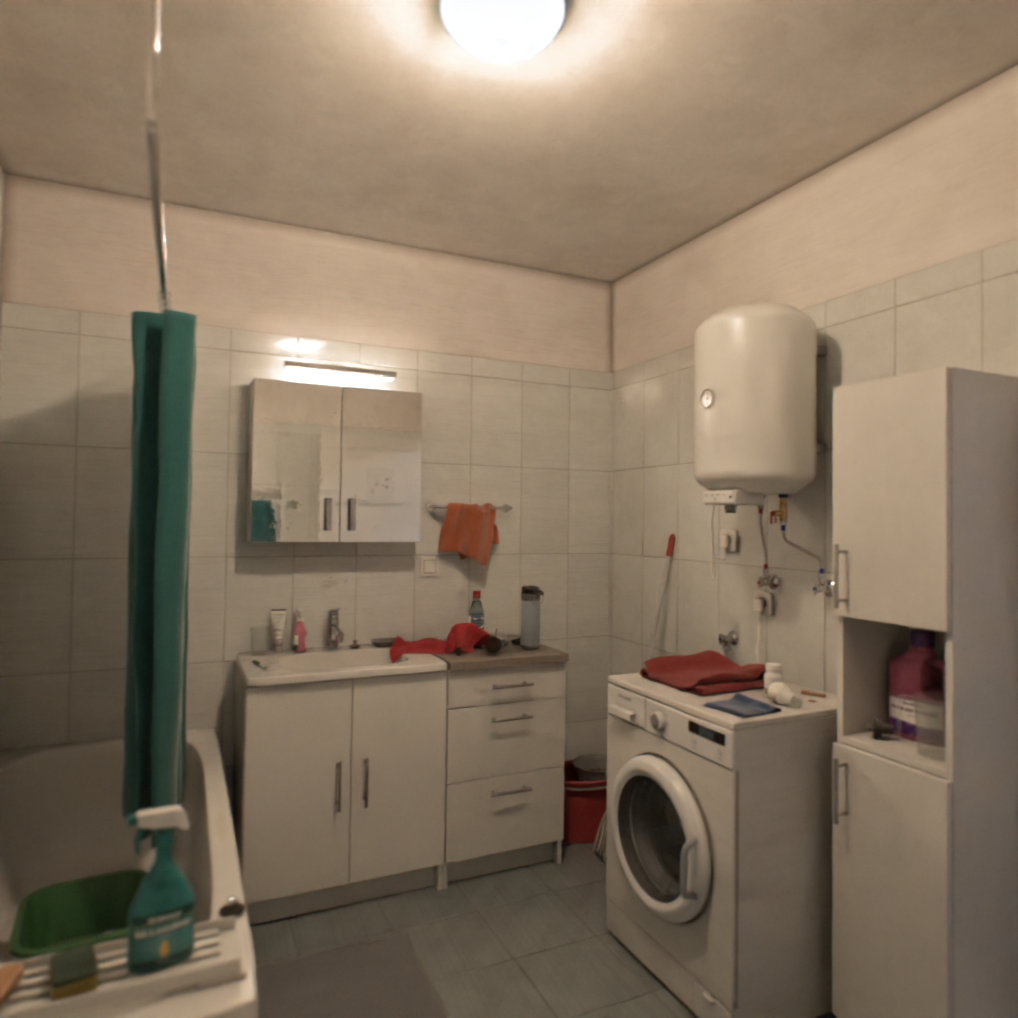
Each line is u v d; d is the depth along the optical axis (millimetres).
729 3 1614
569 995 2042
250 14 1669
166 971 1225
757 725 1871
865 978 1806
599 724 3447
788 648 2449
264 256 2831
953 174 1963
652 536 3171
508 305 3285
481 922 2406
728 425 2188
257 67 1866
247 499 2783
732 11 1639
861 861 1824
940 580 1651
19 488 2467
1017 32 1697
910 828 1705
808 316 2202
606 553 3484
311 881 2400
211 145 2262
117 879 2085
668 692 2152
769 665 2097
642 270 3296
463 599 3159
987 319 1865
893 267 2123
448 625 3127
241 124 2139
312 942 2281
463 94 1973
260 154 2315
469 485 3181
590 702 3428
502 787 2704
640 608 3242
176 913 1241
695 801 1976
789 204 2497
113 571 2584
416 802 2560
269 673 2387
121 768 2511
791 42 1743
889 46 1753
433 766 2590
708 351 2255
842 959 1870
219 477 2742
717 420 2217
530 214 2743
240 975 1236
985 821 1682
